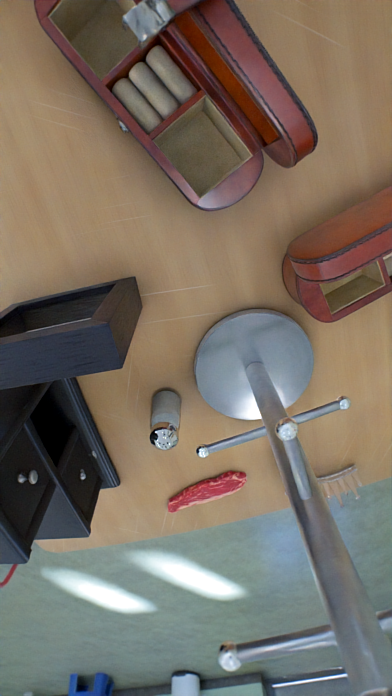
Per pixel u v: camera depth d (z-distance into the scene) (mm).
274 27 274
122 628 2125
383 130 309
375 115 304
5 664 2474
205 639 2198
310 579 1849
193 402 447
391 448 487
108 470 478
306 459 252
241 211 348
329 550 177
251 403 427
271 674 2523
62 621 2101
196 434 470
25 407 303
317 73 289
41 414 433
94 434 454
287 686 2585
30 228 354
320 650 2325
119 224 354
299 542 1677
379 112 302
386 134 311
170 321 400
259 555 1720
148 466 495
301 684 2568
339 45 279
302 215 349
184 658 2356
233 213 349
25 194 339
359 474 509
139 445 478
